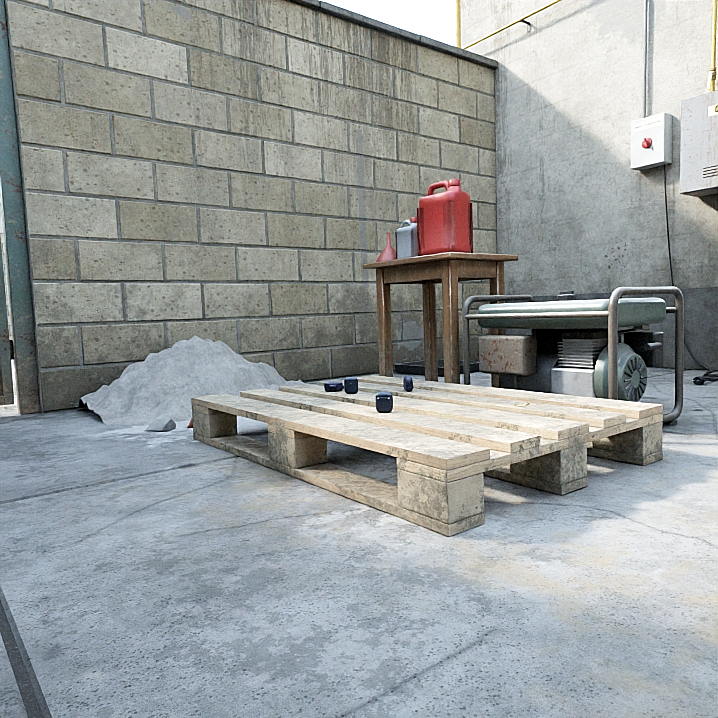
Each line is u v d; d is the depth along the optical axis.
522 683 0.661
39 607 0.879
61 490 1.484
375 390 2.051
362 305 3.820
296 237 3.501
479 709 0.621
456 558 0.990
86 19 2.782
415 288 4.098
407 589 0.887
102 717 0.633
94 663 0.731
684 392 2.674
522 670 0.684
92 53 2.797
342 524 1.165
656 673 0.674
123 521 1.232
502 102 4.478
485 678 0.672
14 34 2.608
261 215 3.355
